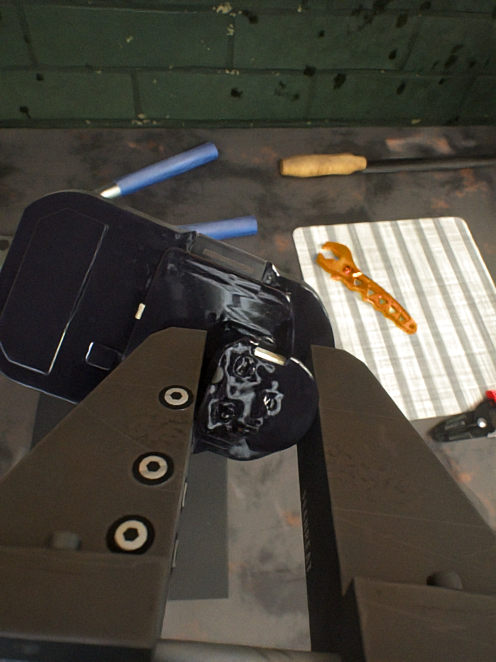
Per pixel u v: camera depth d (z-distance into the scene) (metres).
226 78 0.626
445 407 0.513
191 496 0.444
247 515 0.445
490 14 0.599
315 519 0.110
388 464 0.110
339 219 0.623
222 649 0.080
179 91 0.634
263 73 0.627
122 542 0.086
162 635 0.396
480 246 0.626
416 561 0.092
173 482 0.098
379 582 0.081
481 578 0.091
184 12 0.550
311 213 0.623
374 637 0.073
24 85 0.600
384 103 0.692
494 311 0.578
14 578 0.073
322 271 0.579
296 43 0.598
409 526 0.098
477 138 0.723
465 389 0.526
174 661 0.078
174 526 0.090
